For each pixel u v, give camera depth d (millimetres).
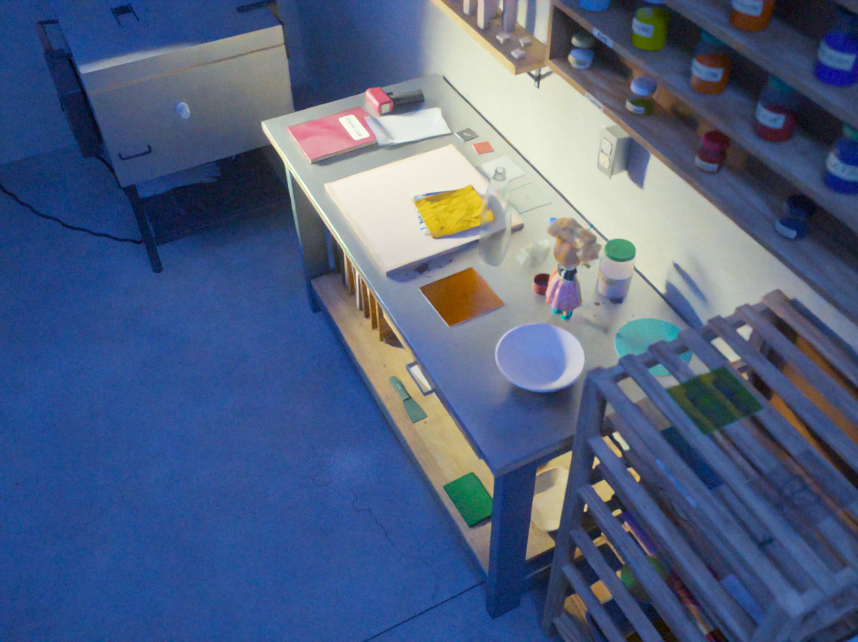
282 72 2982
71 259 3362
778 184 1590
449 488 2410
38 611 2356
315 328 3091
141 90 2784
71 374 2950
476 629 2309
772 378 1514
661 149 1707
